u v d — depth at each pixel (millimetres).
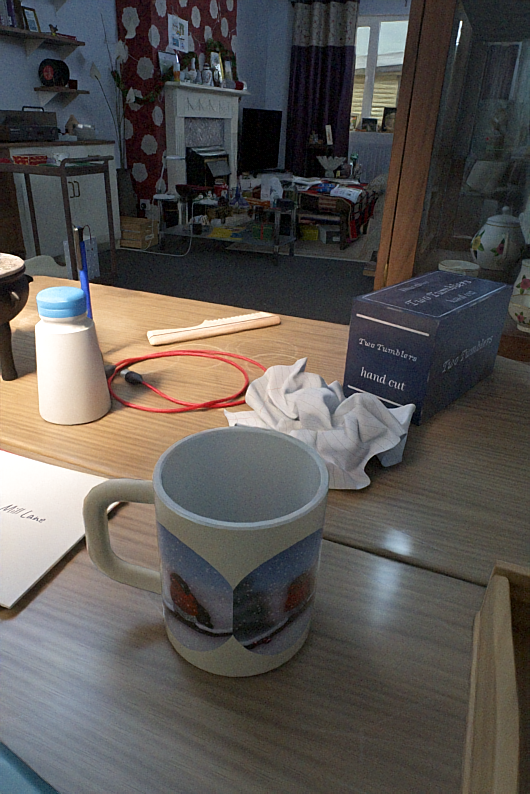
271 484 299
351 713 250
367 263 3944
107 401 489
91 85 4305
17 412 486
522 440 478
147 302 788
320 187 4712
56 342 441
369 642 285
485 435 483
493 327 556
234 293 3444
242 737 239
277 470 293
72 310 439
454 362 505
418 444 465
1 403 500
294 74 6889
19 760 204
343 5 6523
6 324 517
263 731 241
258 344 658
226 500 306
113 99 4572
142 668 266
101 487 259
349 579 324
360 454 414
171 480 271
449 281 563
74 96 4004
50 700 250
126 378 543
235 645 250
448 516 380
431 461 442
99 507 262
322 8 6596
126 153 4862
